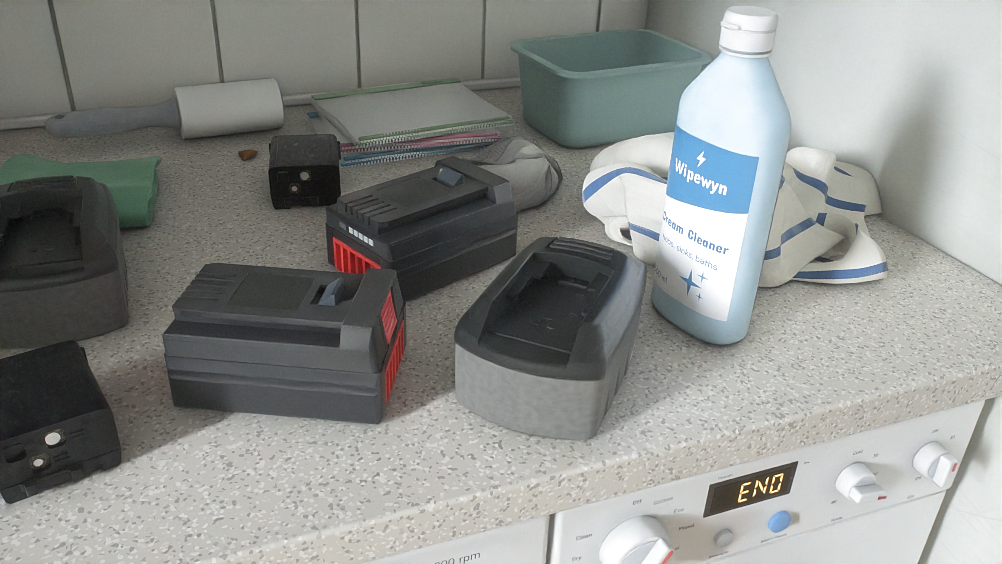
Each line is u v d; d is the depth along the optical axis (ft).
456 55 3.386
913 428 2.184
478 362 1.627
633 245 2.286
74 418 1.451
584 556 1.947
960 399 1.921
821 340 1.976
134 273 2.127
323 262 2.209
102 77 2.961
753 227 1.783
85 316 1.847
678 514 1.999
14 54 2.833
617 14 3.554
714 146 1.751
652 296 2.063
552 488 1.571
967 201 2.306
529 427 1.641
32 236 1.914
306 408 1.645
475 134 2.857
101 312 1.865
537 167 2.470
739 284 1.849
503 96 3.423
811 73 2.781
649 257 2.246
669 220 1.927
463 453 1.602
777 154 1.714
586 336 1.573
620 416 1.712
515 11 3.388
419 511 1.478
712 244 1.832
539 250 1.823
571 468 1.578
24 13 2.787
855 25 2.577
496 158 2.715
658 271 2.009
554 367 1.562
